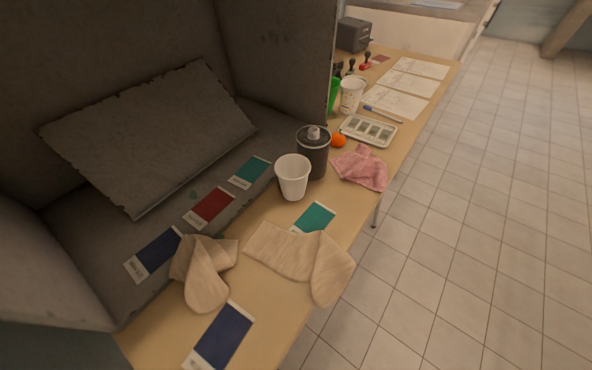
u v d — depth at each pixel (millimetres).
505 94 2179
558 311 1006
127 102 487
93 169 443
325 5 437
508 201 1388
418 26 1027
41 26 387
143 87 508
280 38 546
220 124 601
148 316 372
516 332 960
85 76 462
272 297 386
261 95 727
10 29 363
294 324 360
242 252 435
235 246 439
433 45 1039
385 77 886
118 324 354
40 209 501
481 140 1757
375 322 997
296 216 489
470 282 1093
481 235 1249
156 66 560
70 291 330
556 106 2027
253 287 397
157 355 339
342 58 1013
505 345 933
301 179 446
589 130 1802
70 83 449
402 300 1050
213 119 591
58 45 413
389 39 1129
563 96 2130
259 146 619
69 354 457
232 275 412
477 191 1443
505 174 1528
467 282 1094
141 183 485
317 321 1005
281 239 445
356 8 1128
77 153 432
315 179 536
